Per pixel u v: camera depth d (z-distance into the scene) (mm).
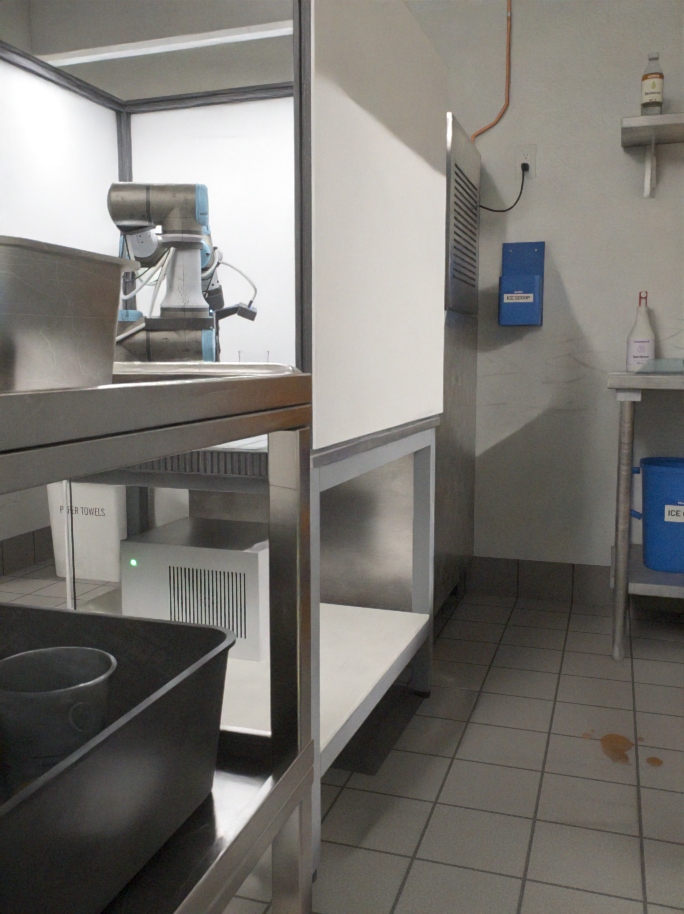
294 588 695
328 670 1823
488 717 2134
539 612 2998
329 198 1360
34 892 466
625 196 2900
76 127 2230
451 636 2744
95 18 3445
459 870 1504
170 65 3366
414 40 1800
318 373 1345
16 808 432
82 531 3404
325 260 1354
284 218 2287
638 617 2943
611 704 2214
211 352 1536
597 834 1617
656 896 1433
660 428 2950
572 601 3113
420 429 2009
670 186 2853
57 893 488
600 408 3005
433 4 3026
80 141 2248
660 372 2715
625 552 2476
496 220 3043
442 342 2165
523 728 2072
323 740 1493
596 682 2361
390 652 1932
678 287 2881
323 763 1487
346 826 1643
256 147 2292
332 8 1339
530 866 1516
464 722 2105
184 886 532
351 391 1501
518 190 3007
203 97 2303
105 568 3398
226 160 2326
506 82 2962
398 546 2395
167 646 723
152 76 3396
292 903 729
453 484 2692
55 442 382
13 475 354
